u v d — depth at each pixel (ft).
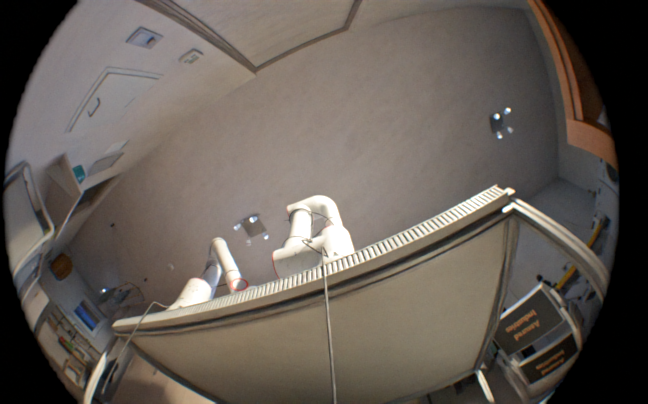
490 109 6.177
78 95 1.491
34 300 2.317
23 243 0.904
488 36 4.966
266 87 6.109
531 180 7.298
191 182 7.301
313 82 6.074
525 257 5.729
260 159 7.029
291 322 1.755
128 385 5.547
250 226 7.921
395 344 1.982
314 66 5.872
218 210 7.759
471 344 2.223
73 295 8.431
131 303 10.485
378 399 2.918
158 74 2.641
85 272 9.715
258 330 1.816
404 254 1.379
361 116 6.496
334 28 5.154
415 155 6.988
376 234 8.226
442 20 4.985
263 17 3.104
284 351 1.979
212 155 6.931
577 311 0.924
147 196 7.492
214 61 3.486
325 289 1.159
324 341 1.893
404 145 6.855
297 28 4.256
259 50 4.630
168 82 3.149
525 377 1.434
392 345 1.987
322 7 3.558
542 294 1.504
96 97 1.825
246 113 6.417
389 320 1.780
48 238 1.427
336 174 7.262
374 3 3.559
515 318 1.857
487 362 3.114
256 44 4.191
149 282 9.492
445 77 5.855
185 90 3.993
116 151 4.281
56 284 7.223
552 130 6.191
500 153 6.854
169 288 9.579
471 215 1.269
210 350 2.043
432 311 1.767
